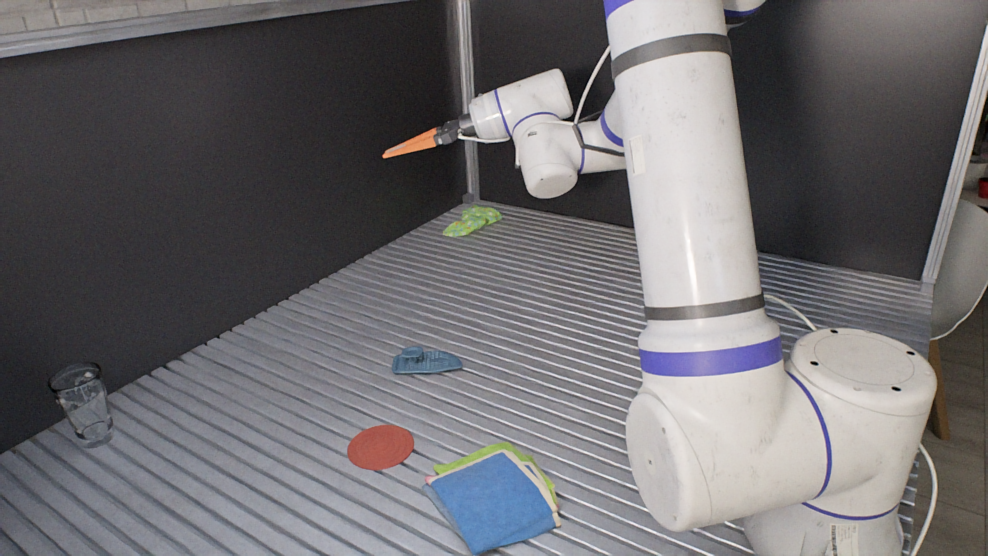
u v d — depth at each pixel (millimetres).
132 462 1078
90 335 1179
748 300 698
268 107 1405
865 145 1464
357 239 1729
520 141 1271
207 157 1307
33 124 1028
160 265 1269
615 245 1762
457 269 1680
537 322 1416
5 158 1005
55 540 916
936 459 2230
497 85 1932
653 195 715
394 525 925
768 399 689
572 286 1559
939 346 2849
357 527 939
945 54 1316
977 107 1297
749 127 1589
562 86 1280
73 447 1117
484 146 2043
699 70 689
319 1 1421
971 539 1920
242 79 1336
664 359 711
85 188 1119
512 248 1771
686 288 701
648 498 763
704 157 690
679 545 879
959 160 1355
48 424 1146
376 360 1308
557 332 1376
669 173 700
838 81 1444
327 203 1611
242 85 1339
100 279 1174
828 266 1599
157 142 1212
